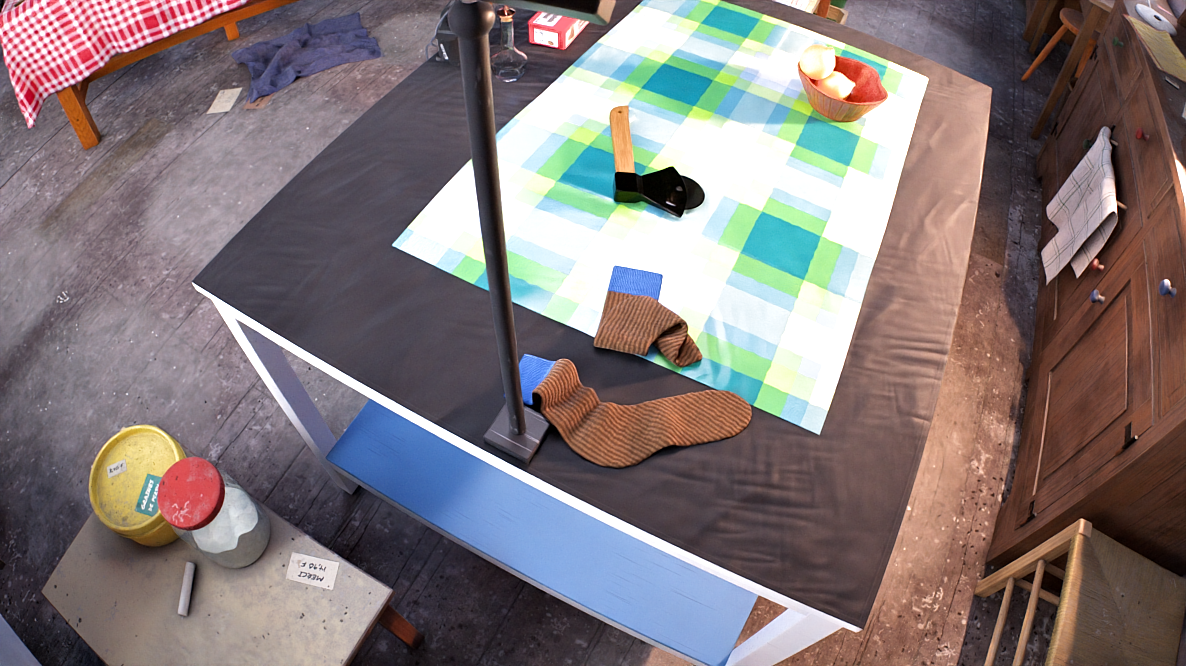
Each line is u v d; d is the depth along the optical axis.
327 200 1.031
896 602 1.496
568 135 1.120
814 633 0.811
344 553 1.530
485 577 1.519
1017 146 2.477
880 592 1.511
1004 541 1.486
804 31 1.350
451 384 0.861
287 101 2.452
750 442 0.829
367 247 0.979
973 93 1.280
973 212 1.071
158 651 0.982
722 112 1.169
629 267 0.969
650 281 0.950
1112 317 1.343
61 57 1.899
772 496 0.791
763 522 0.774
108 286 1.938
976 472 1.683
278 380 1.160
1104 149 1.534
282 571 1.090
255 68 2.547
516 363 0.692
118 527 0.995
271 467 1.637
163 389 1.744
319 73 2.550
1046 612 1.458
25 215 2.130
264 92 2.461
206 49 2.705
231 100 2.464
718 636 1.236
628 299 0.926
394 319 0.911
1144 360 1.116
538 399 0.854
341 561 1.109
